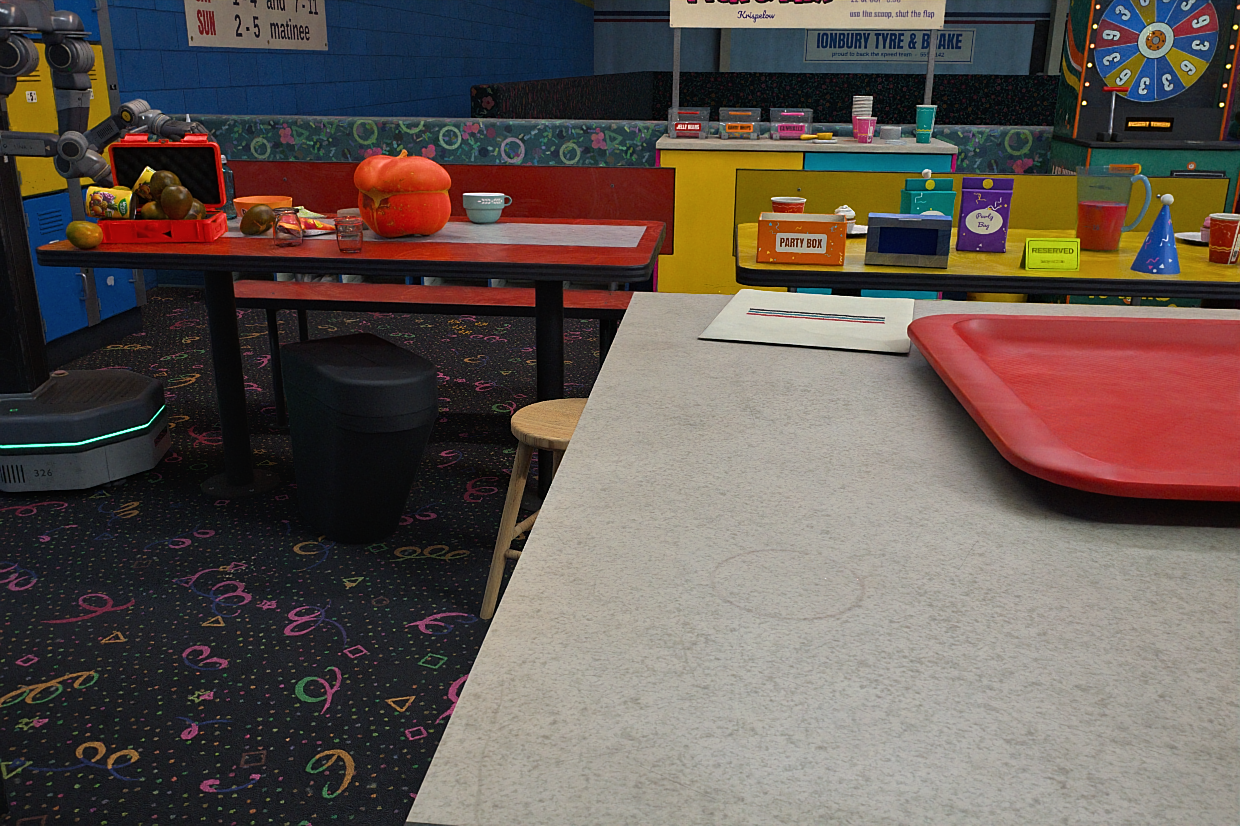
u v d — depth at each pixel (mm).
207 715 2023
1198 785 280
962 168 5190
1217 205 3299
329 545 2737
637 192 3467
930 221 2403
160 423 3229
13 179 2992
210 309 2932
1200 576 395
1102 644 348
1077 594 381
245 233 2796
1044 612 368
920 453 518
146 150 2782
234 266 2529
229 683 2128
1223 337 695
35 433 2927
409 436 2550
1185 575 396
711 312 808
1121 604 374
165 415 3285
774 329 751
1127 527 437
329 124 5436
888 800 273
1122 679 328
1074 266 2419
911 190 2595
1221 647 347
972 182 2638
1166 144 4420
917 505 457
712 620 361
